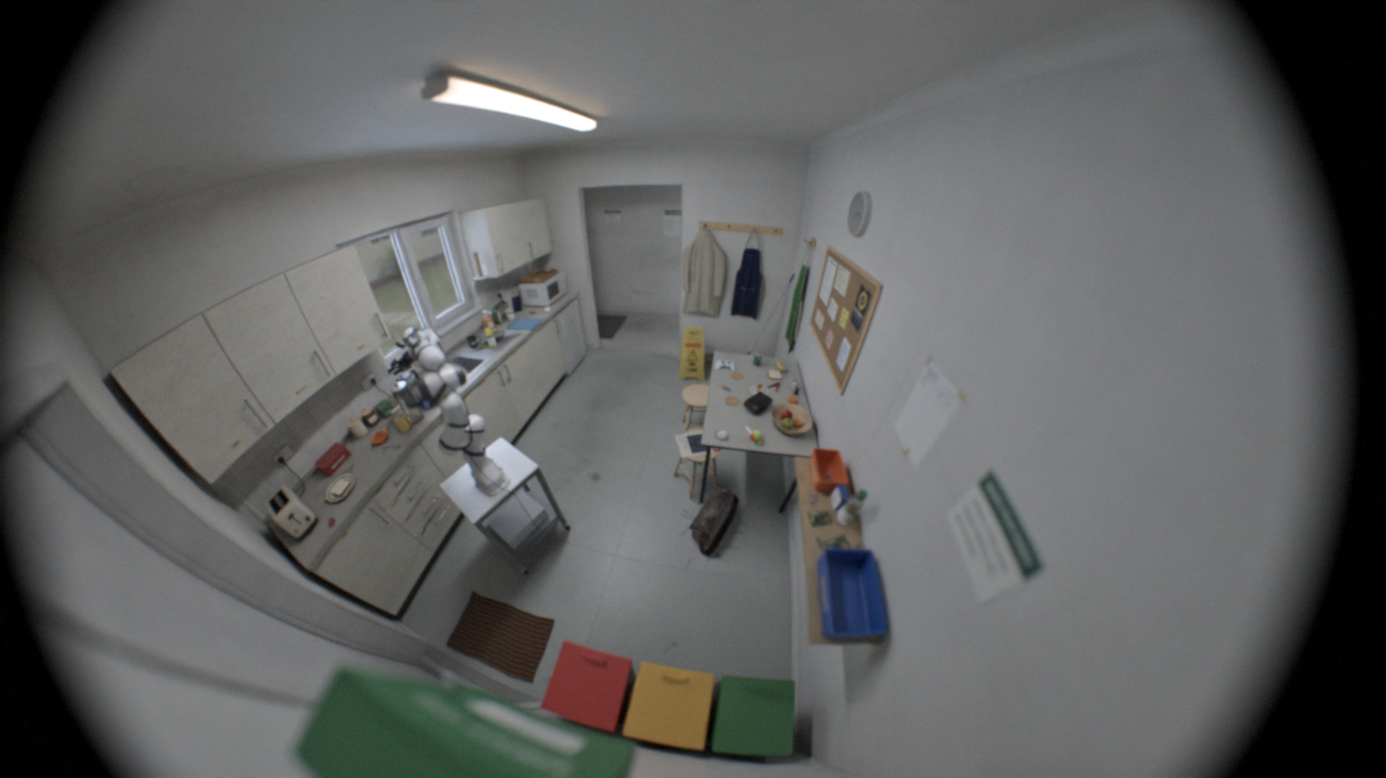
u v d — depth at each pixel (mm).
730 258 3039
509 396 2442
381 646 902
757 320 3401
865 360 1262
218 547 349
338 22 191
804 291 2454
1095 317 262
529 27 453
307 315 948
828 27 433
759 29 503
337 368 1154
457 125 1153
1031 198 367
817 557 981
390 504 1311
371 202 1326
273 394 810
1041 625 251
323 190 993
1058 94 214
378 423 1563
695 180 2625
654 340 4300
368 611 1052
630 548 1910
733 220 2797
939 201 703
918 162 778
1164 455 132
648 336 4400
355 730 131
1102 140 170
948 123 576
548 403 3150
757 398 1972
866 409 1205
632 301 5062
